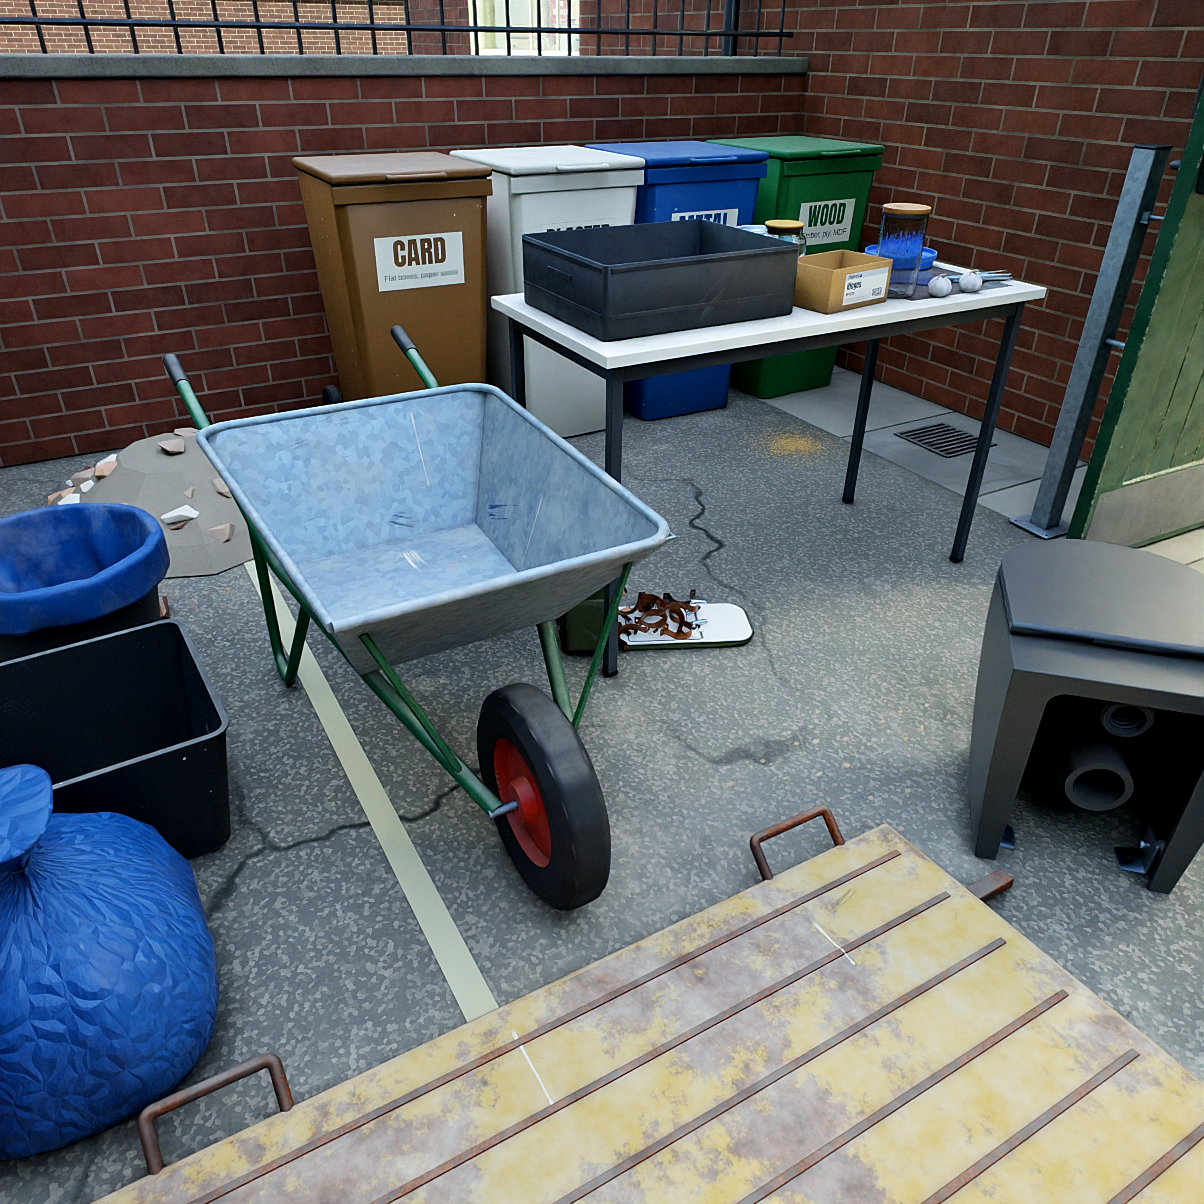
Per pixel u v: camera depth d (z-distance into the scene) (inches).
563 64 131.62
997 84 123.22
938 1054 49.66
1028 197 123.45
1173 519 104.16
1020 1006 52.19
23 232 110.01
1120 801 60.08
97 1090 44.73
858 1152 45.15
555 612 65.58
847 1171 44.36
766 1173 44.33
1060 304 123.34
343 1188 43.96
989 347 134.63
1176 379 92.24
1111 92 110.81
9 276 111.30
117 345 120.43
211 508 100.60
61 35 558.24
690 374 136.75
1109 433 91.21
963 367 139.49
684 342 68.83
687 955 55.39
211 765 59.54
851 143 136.13
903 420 138.94
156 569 74.42
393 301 109.28
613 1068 49.19
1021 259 126.64
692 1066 49.23
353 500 76.21
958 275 87.39
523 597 57.00
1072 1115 46.63
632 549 54.63
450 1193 43.70
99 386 121.59
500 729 57.48
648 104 141.23
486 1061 49.51
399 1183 44.13
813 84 151.11
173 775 58.32
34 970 43.12
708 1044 50.35
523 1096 47.88
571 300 71.16
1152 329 85.85
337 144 122.44
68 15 555.62
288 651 85.04
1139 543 103.15
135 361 122.35
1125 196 89.95
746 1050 50.01
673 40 179.14
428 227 106.91
